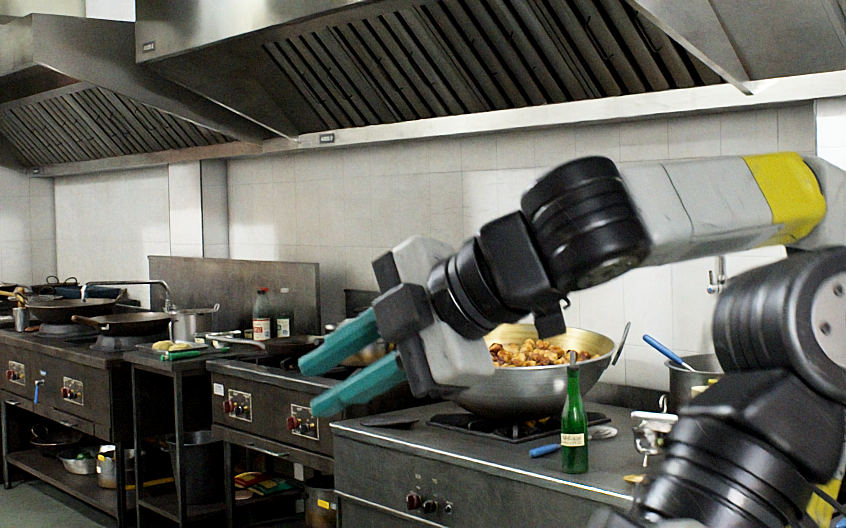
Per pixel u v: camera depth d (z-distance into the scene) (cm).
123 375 453.9
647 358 345.7
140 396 458.8
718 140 322.9
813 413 47.1
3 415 569.1
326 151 481.0
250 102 444.5
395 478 308.4
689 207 75.9
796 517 49.0
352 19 373.7
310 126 450.7
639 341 348.0
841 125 276.0
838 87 270.4
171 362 414.5
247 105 443.6
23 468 546.5
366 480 319.2
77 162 648.0
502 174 394.8
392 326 76.1
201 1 370.3
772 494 46.0
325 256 483.7
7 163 710.1
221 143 512.0
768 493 45.9
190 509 429.9
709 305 327.0
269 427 387.3
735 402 46.9
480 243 74.8
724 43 282.1
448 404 356.9
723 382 51.1
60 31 421.7
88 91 557.9
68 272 718.5
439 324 76.4
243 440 400.3
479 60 354.3
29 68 574.3
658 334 342.1
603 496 246.7
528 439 299.3
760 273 51.5
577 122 346.5
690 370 280.0
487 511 278.9
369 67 391.1
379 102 406.9
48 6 550.5
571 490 254.3
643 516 47.7
